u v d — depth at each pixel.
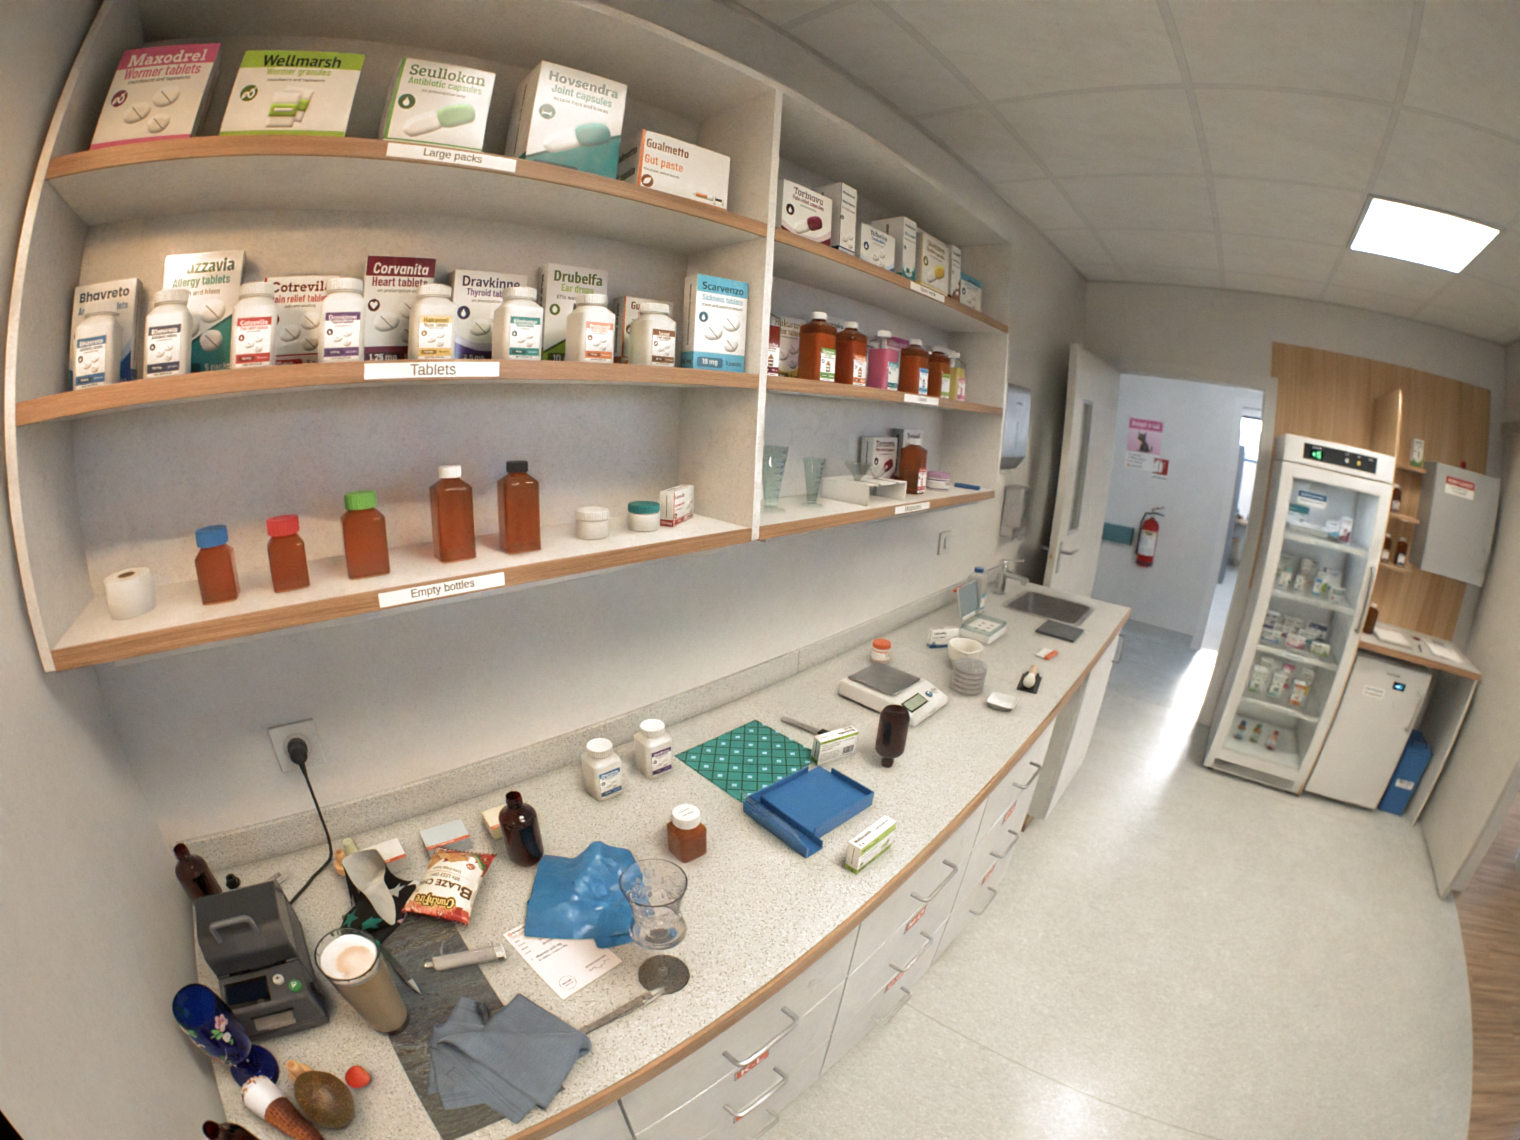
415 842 0.785
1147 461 4.104
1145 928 1.468
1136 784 2.330
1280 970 1.080
